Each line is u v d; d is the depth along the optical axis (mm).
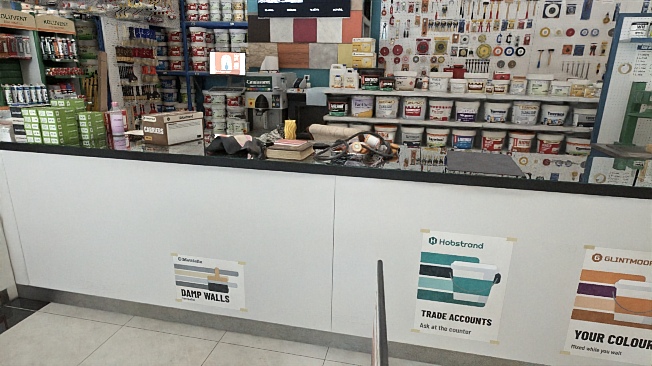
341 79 5231
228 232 2089
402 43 6863
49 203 2287
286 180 1937
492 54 6619
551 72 6511
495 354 1962
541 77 4658
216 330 2272
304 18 6071
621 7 6071
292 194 1951
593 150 3557
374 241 1929
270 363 2029
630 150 3192
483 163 1925
